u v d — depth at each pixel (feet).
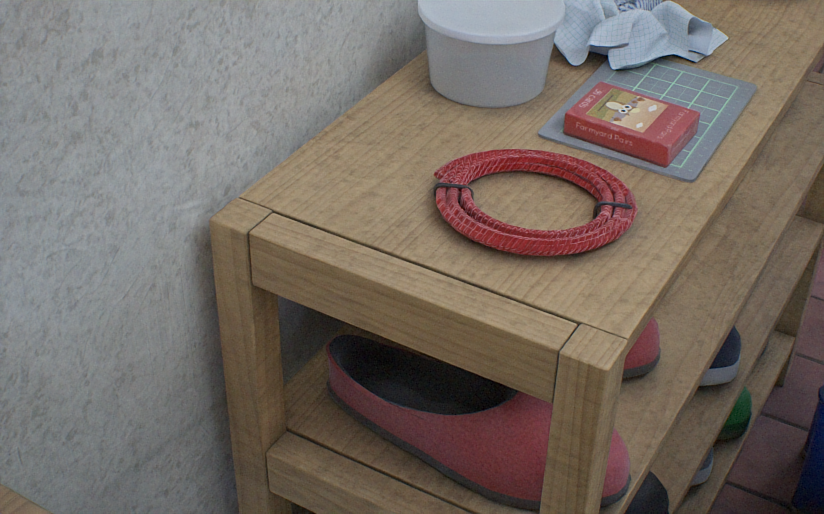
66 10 2.318
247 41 2.894
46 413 2.657
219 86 2.853
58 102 2.383
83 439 2.811
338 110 3.388
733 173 3.063
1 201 2.328
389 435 3.264
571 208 2.922
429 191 2.972
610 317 2.592
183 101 2.748
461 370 3.302
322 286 2.787
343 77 3.353
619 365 2.534
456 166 2.981
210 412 3.291
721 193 2.987
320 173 3.029
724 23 3.773
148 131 2.670
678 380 3.500
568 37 3.589
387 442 3.286
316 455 3.245
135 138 2.637
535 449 3.019
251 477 3.341
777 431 5.643
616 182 2.934
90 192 2.560
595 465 2.643
